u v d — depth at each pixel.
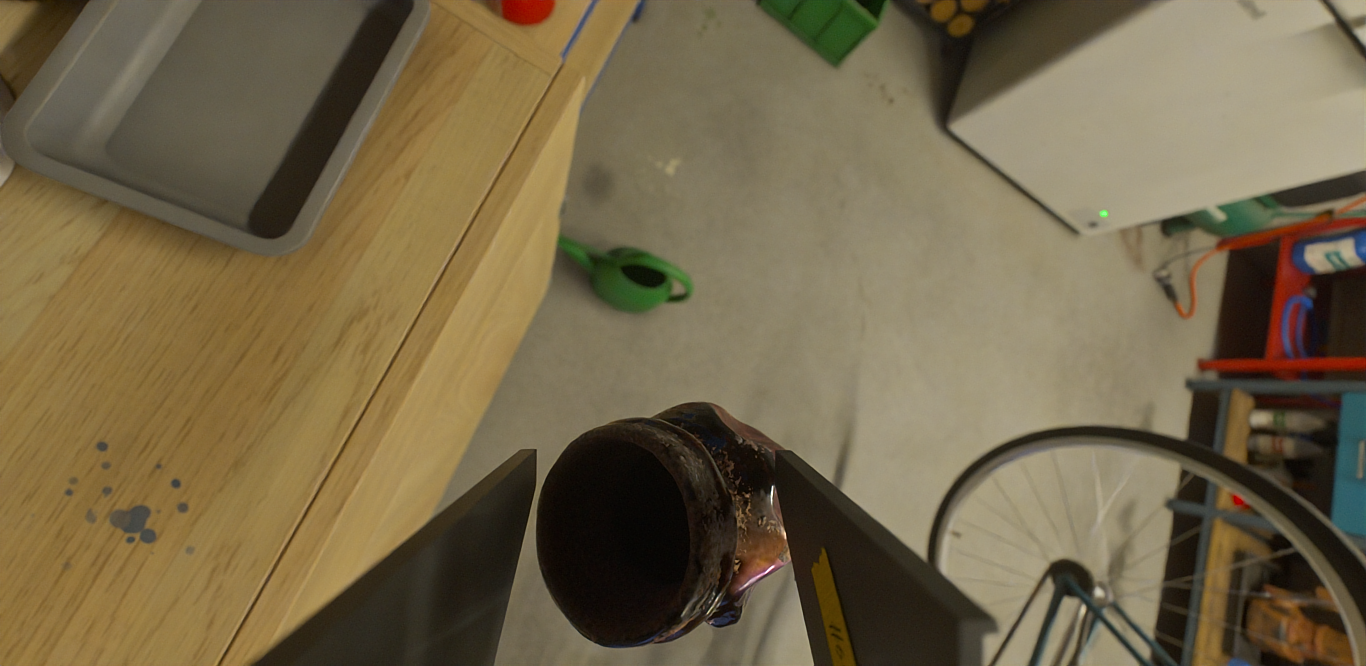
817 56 1.511
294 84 0.252
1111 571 1.771
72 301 0.219
